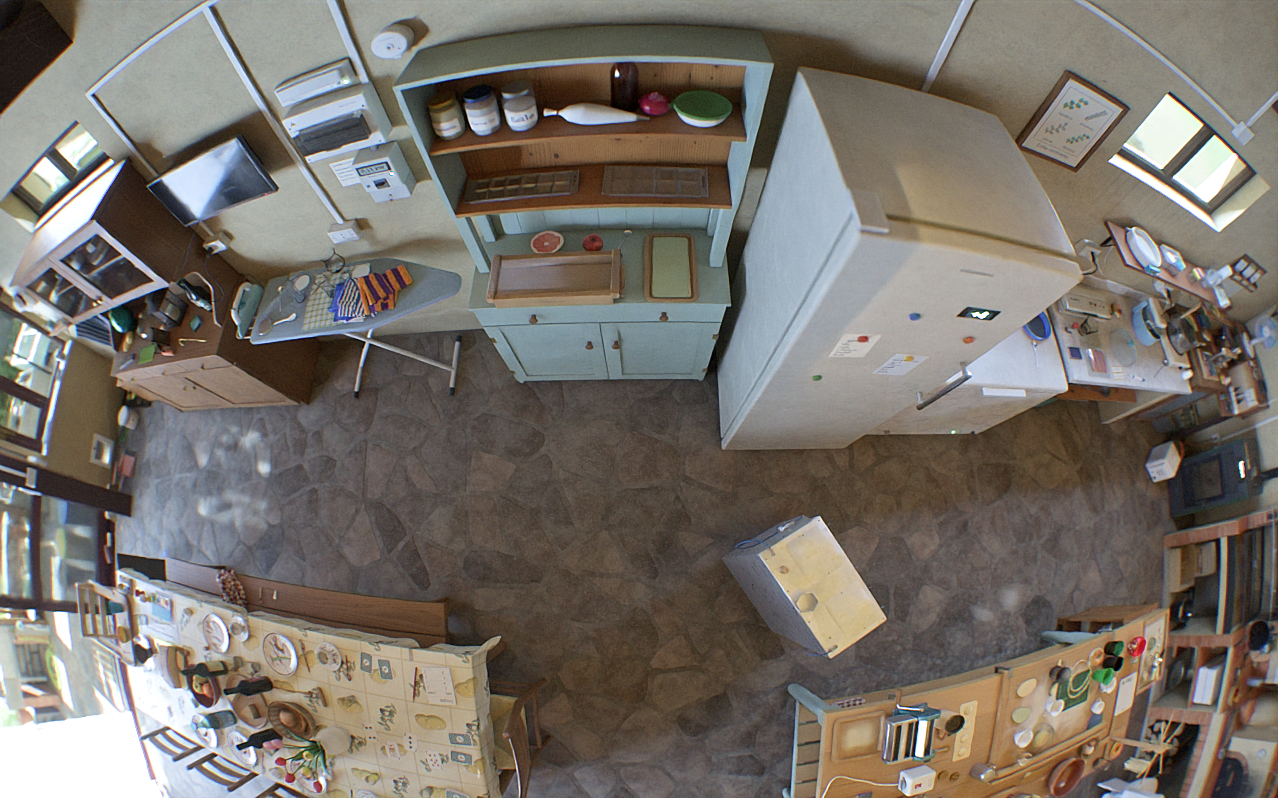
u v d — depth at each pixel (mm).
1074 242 1665
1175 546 2428
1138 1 369
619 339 2118
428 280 1818
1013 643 2316
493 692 2208
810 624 1566
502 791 1739
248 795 1791
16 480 1018
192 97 716
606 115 1144
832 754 1451
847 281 990
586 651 2288
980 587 2407
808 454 2576
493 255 1828
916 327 1183
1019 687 1489
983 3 671
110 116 541
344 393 2581
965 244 839
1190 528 2343
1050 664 1519
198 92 711
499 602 2332
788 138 1152
